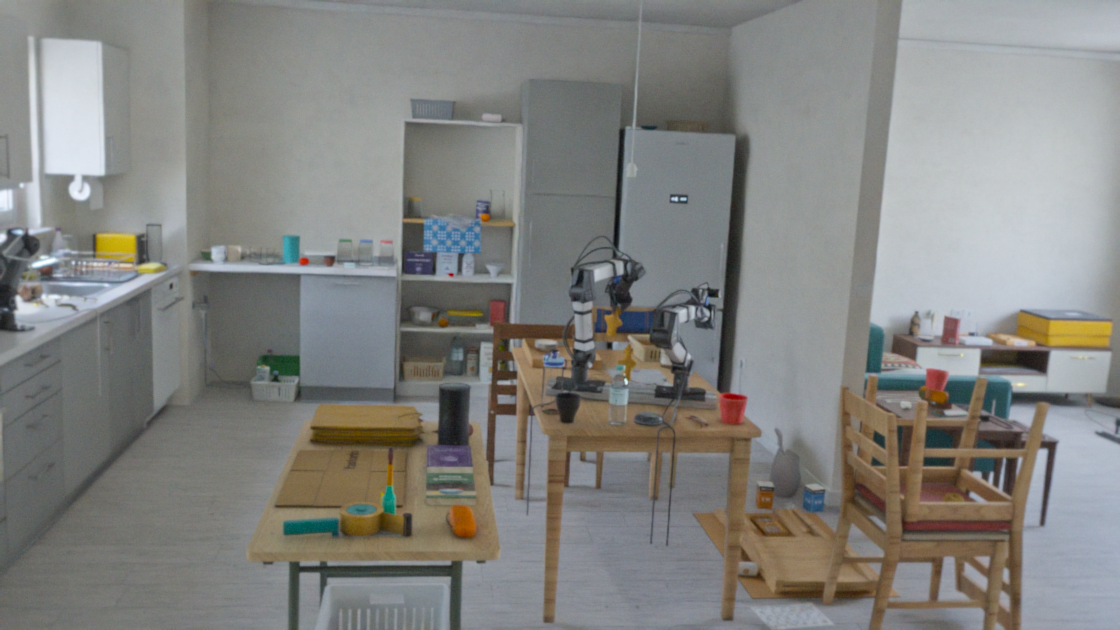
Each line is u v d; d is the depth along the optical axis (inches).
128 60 233.33
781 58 232.92
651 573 162.58
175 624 138.39
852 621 149.08
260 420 238.11
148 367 218.68
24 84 174.46
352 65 264.08
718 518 187.11
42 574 151.70
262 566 158.19
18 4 202.23
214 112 261.86
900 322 294.90
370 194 270.21
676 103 276.11
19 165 173.28
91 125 216.26
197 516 177.31
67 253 213.28
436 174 270.44
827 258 202.78
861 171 187.84
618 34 271.08
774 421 230.97
